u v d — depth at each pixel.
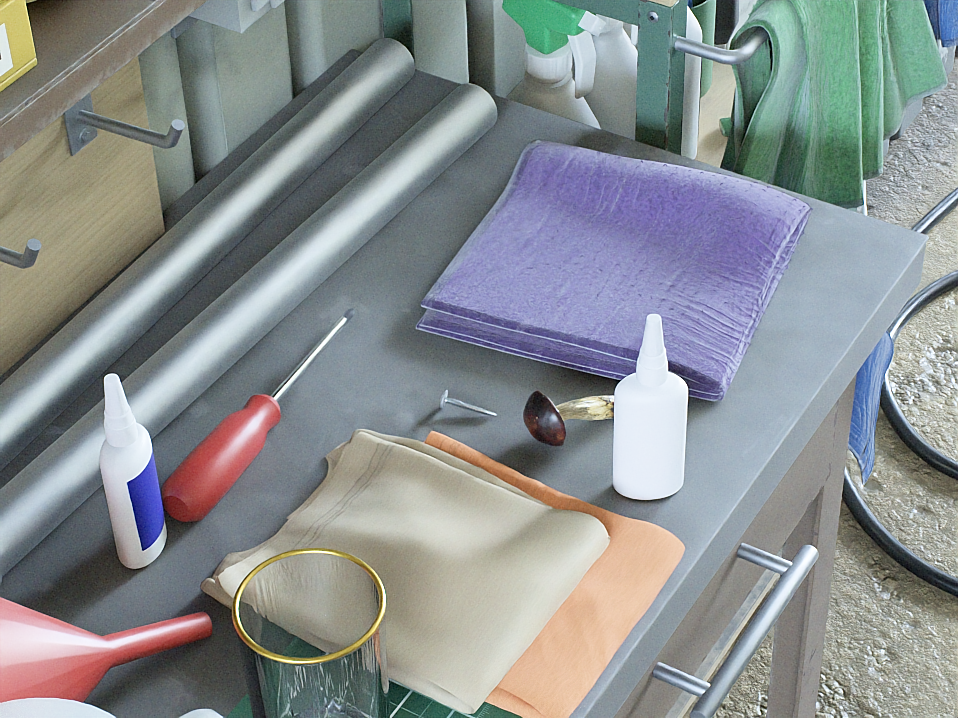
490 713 1.083
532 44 1.583
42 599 1.154
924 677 2.188
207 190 1.426
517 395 1.266
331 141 1.428
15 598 1.155
